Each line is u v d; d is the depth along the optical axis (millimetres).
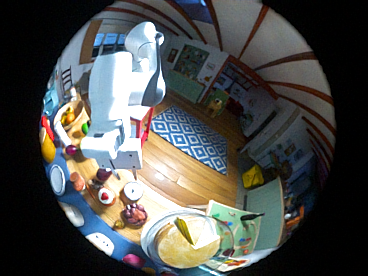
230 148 2414
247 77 4686
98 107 93
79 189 99
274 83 1550
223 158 1975
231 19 490
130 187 257
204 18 802
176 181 1186
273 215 458
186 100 3345
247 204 1112
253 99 4521
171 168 1302
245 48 1109
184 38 2417
